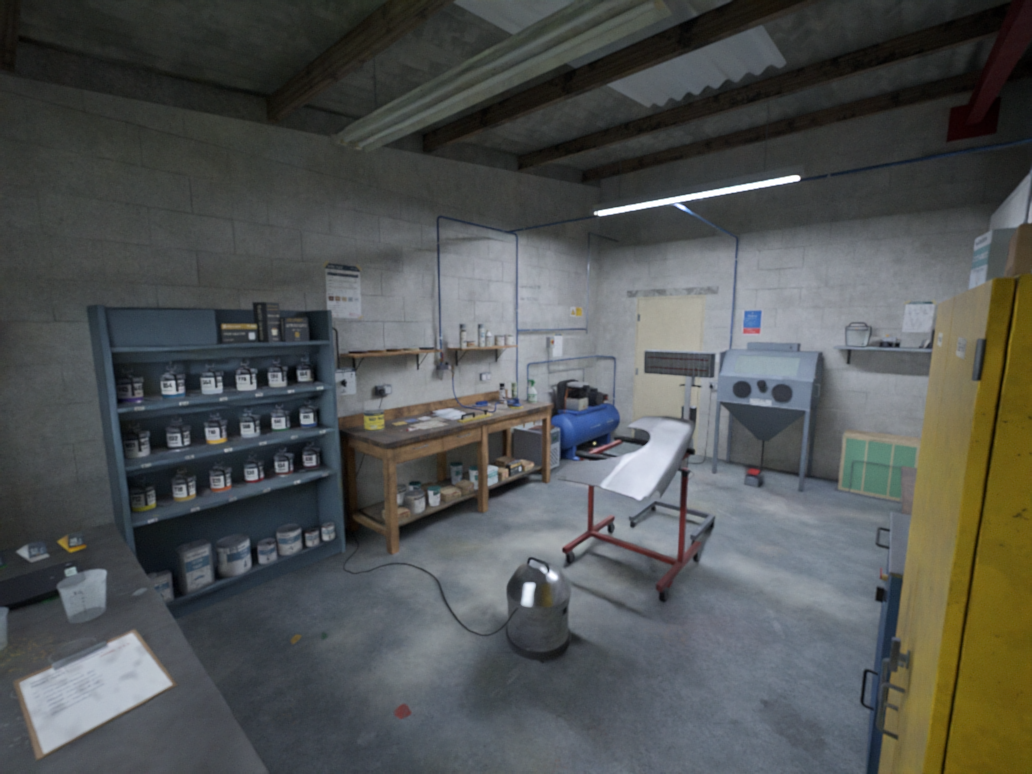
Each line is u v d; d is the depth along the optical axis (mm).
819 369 4675
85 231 2447
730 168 5327
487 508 4159
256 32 2356
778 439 5299
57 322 2397
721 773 1738
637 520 3963
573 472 2858
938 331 1094
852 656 2347
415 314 4171
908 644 953
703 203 5564
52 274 2367
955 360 741
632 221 6186
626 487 2554
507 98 3393
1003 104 3891
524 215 5225
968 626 555
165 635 1216
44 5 1995
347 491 3719
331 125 3418
